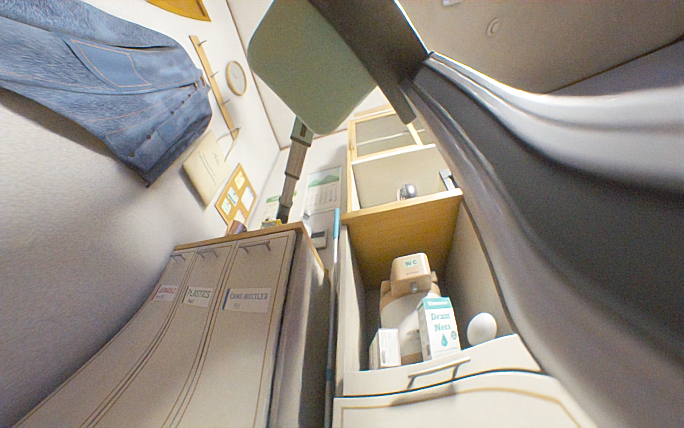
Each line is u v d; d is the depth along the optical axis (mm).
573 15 1255
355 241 650
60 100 476
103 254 507
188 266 621
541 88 1509
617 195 87
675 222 78
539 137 123
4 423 428
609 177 91
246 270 534
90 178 509
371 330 734
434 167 956
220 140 1202
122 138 548
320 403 486
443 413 230
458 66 265
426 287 496
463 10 1219
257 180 1641
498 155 151
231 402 298
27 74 468
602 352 72
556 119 120
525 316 89
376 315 768
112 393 378
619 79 1317
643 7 1290
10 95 465
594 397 70
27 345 435
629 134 96
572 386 81
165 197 733
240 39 1425
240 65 1404
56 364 454
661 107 96
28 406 439
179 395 326
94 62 536
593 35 1329
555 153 110
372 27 346
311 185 1520
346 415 272
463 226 527
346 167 1551
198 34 954
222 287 514
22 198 445
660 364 68
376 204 1118
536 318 84
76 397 404
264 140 1829
